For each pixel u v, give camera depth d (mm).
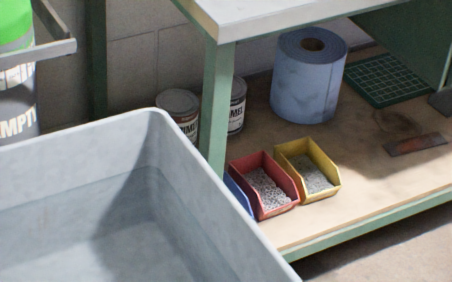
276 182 2094
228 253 1226
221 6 1442
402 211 2121
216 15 1418
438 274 2225
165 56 2280
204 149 1633
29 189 1290
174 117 2115
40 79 2117
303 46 2304
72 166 1306
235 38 1432
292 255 1985
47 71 2113
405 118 2377
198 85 2412
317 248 2022
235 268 1218
